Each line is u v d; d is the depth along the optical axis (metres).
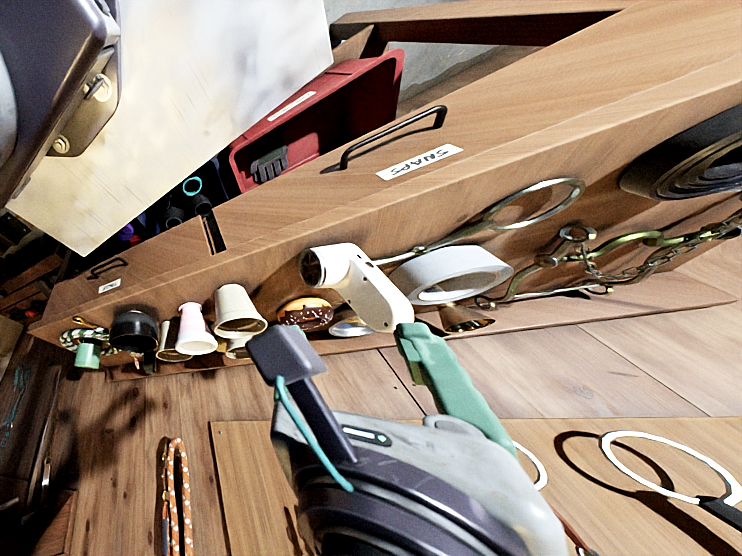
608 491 0.293
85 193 0.416
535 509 0.072
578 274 0.366
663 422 0.297
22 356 1.429
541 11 0.334
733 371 0.298
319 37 0.248
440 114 0.296
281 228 0.363
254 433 0.535
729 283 0.331
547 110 0.248
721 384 0.298
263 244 0.357
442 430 0.098
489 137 0.266
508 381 0.390
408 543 0.073
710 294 0.322
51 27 0.110
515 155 0.236
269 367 0.103
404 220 0.300
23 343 1.524
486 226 0.284
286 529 0.427
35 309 1.360
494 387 0.395
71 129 0.293
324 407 0.098
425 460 0.092
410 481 0.082
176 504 0.558
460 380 0.125
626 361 0.342
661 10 0.240
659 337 0.338
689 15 0.225
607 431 0.314
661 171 0.218
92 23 0.109
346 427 0.113
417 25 0.489
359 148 0.364
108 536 0.603
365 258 0.288
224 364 0.657
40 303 1.313
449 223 0.300
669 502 0.272
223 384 0.652
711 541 0.251
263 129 0.662
